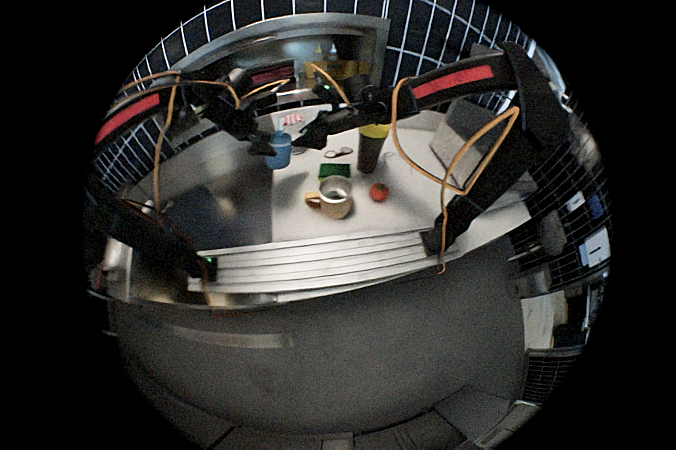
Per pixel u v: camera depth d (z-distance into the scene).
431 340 0.998
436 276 1.251
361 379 0.854
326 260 0.352
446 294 1.177
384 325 1.068
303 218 0.433
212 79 0.106
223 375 0.701
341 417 0.651
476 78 0.079
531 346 0.701
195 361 0.678
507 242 1.392
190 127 0.370
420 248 0.368
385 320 1.086
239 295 0.327
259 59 0.493
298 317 1.065
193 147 0.444
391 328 1.057
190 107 0.445
